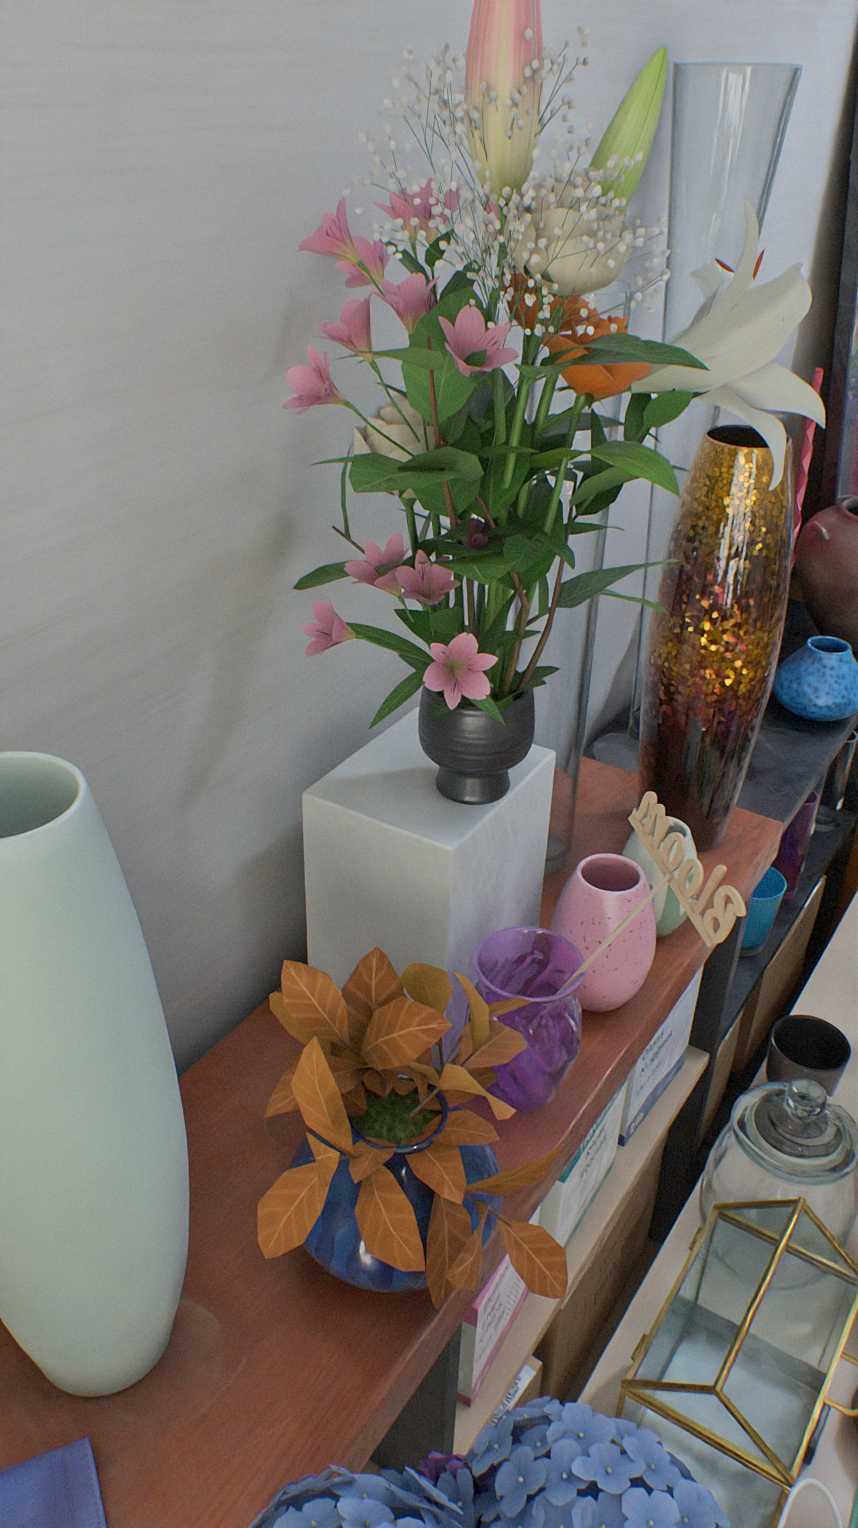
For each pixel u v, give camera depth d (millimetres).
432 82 587
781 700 1527
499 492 724
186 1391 698
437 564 668
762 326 702
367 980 766
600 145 656
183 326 693
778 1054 1326
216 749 845
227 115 672
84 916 518
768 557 1002
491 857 868
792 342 1711
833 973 1576
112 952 536
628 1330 1132
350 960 916
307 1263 772
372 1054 712
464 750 811
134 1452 667
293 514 837
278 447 800
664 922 1034
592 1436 573
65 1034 528
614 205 570
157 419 698
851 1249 1214
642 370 692
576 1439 574
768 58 1312
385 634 785
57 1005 520
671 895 1018
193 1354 717
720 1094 1805
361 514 909
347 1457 674
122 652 733
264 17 673
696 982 1280
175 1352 718
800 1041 1391
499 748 812
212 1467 661
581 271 610
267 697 878
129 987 551
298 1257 776
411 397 675
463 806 849
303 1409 690
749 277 719
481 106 620
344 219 701
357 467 644
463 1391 1006
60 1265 592
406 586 706
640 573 1471
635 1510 535
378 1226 673
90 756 738
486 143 629
